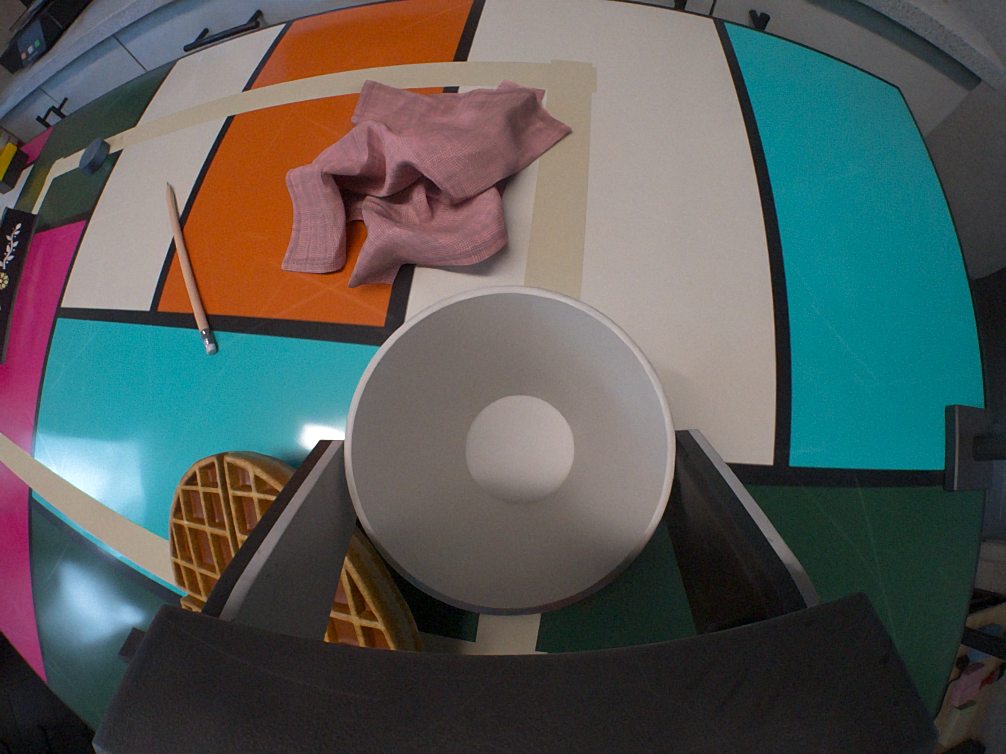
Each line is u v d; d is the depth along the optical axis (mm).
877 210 209
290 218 237
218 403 217
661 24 253
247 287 230
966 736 414
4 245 250
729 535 62
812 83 234
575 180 225
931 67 234
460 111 235
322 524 82
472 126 222
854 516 176
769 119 228
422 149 180
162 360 227
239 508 154
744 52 243
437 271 221
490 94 232
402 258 208
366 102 235
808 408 191
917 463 176
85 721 173
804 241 209
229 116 268
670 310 207
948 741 409
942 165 623
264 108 264
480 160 195
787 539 179
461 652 182
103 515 210
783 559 53
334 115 253
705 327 204
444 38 262
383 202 221
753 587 52
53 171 309
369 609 132
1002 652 330
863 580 167
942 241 201
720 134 227
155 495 210
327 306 222
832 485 181
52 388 237
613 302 210
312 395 213
